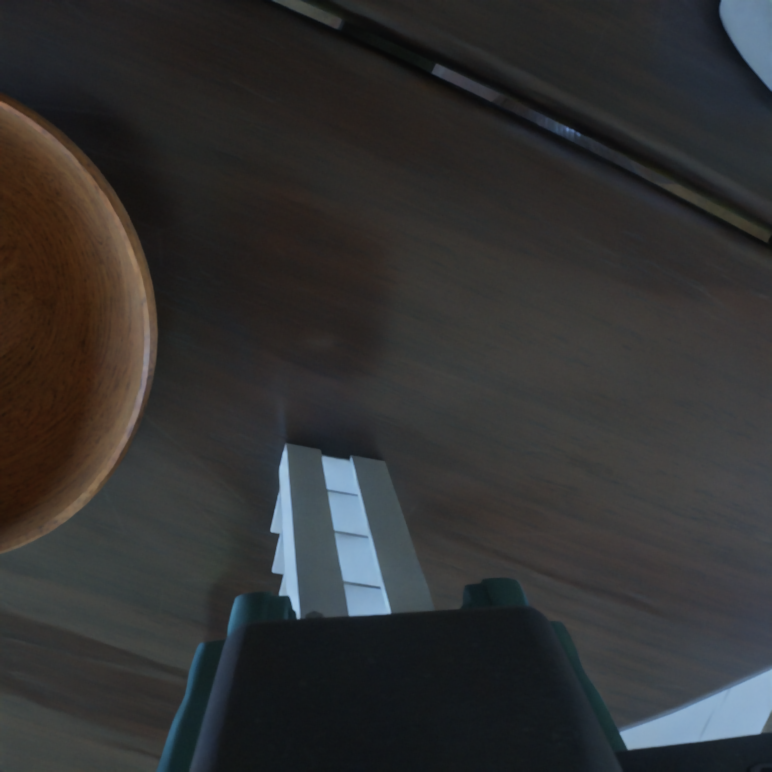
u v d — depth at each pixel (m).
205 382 0.275
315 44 0.251
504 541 0.302
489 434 0.290
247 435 0.281
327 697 0.076
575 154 0.269
